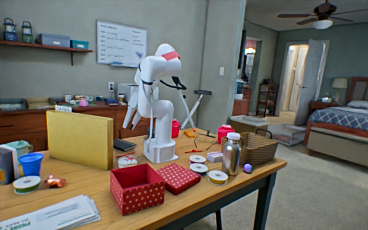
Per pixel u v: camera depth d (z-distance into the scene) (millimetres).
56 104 2020
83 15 2212
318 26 3287
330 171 2772
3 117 1612
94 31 2308
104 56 2416
